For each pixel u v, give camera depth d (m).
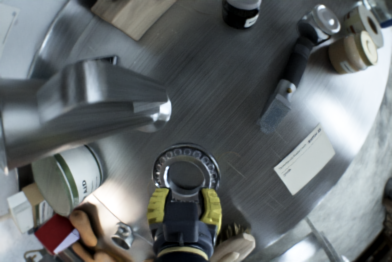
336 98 0.204
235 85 0.234
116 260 0.336
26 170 0.320
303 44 0.182
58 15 0.172
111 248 0.338
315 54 0.202
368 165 0.901
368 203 0.914
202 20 0.227
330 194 1.027
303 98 0.218
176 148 0.242
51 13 0.168
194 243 0.095
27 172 0.328
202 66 0.238
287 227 0.249
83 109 0.089
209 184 0.235
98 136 0.116
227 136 0.246
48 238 0.244
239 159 0.247
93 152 0.285
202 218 0.135
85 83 0.051
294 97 0.221
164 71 0.248
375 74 0.167
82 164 0.239
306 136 0.225
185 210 0.098
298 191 0.237
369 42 0.095
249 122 0.238
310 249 0.902
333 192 1.019
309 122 0.221
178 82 0.247
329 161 0.220
